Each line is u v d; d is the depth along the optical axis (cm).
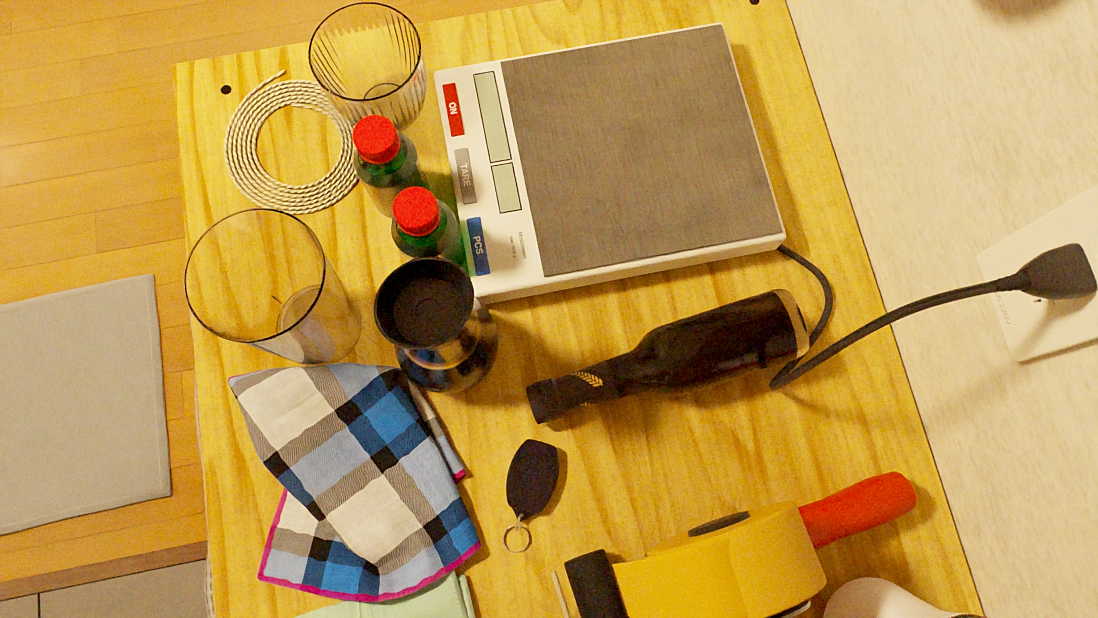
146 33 164.2
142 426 141.2
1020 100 42.1
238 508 56.7
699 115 61.7
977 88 45.5
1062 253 38.4
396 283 47.4
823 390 59.4
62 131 157.9
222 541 56.1
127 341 145.4
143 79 161.3
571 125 61.4
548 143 60.9
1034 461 46.7
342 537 54.7
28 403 142.6
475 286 58.1
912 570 55.9
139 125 158.4
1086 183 38.6
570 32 67.6
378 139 53.2
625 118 61.6
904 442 58.4
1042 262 38.4
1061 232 39.9
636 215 59.4
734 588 41.4
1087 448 42.1
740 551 41.8
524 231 59.3
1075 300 39.8
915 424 58.8
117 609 133.8
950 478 56.7
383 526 55.1
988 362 49.4
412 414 56.7
